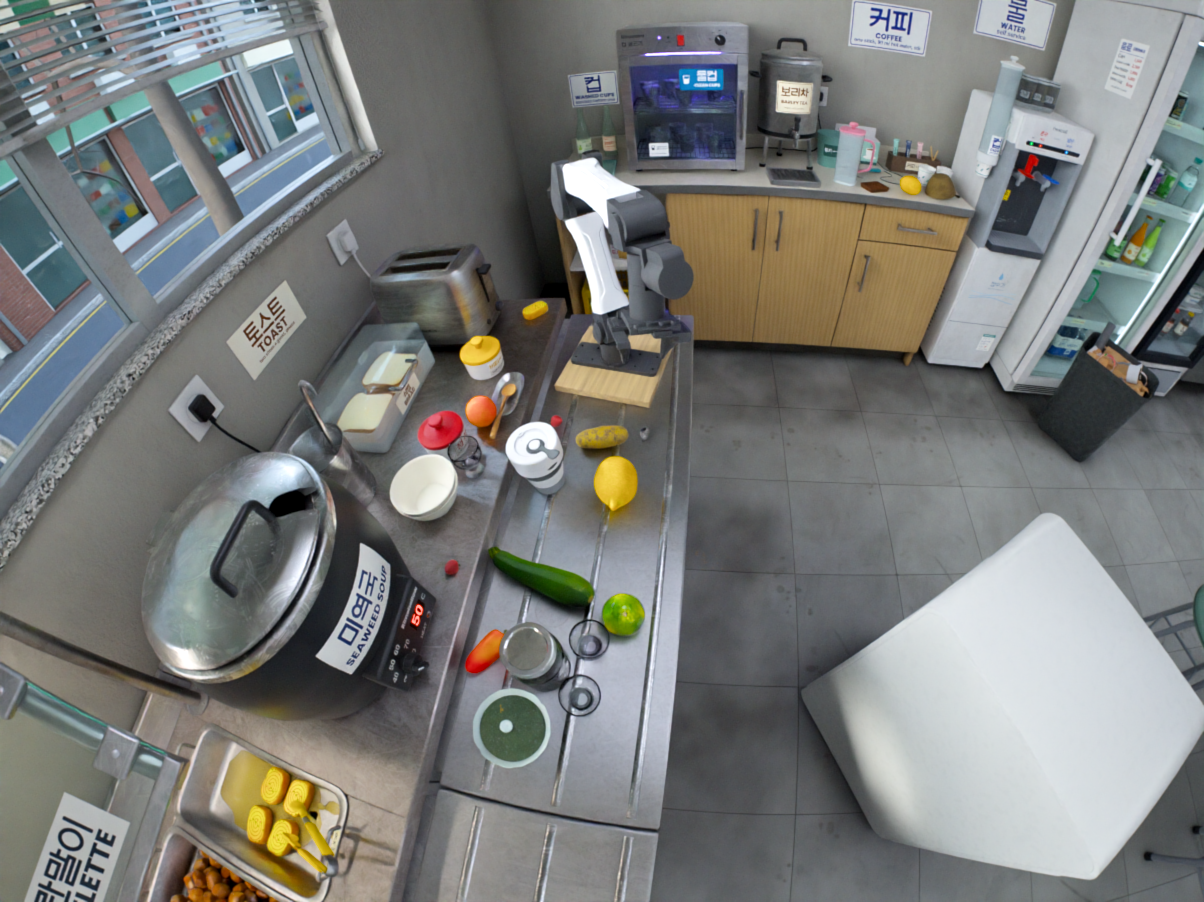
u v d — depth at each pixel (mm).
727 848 999
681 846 1021
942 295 1875
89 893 134
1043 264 1512
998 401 1880
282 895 387
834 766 1099
